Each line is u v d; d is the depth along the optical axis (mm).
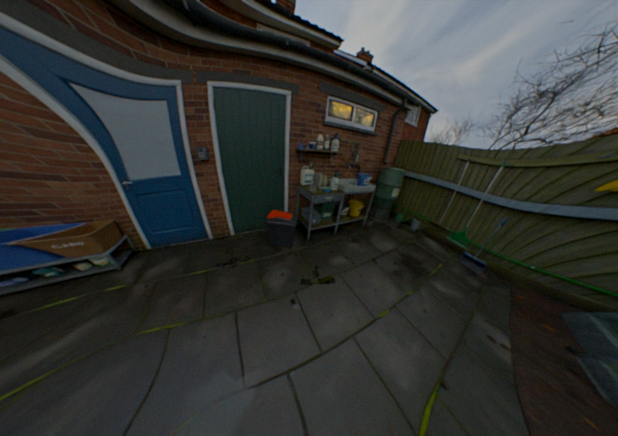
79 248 1026
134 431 541
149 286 1192
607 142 1102
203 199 1762
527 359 845
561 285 1270
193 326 970
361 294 1390
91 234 1038
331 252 1976
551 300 1280
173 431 531
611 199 1109
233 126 1533
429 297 1327
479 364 783
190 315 1046
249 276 1511
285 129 1799
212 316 1080
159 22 827
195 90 1191
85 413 587
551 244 1258
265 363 829
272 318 1132
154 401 588
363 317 1171
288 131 1815
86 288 1048
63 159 982
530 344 919
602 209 1102
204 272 1487
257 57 1266
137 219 1463
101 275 1172
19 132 897
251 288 1379
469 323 1020
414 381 712
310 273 1618
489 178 1569
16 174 963
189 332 921
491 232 1619
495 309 1128
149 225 1577
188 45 979
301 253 1921
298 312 1198
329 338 1012
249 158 1786
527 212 1325
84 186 1085
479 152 1621
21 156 935
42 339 796
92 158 1031
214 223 1977
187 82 1120
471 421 614
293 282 1490
